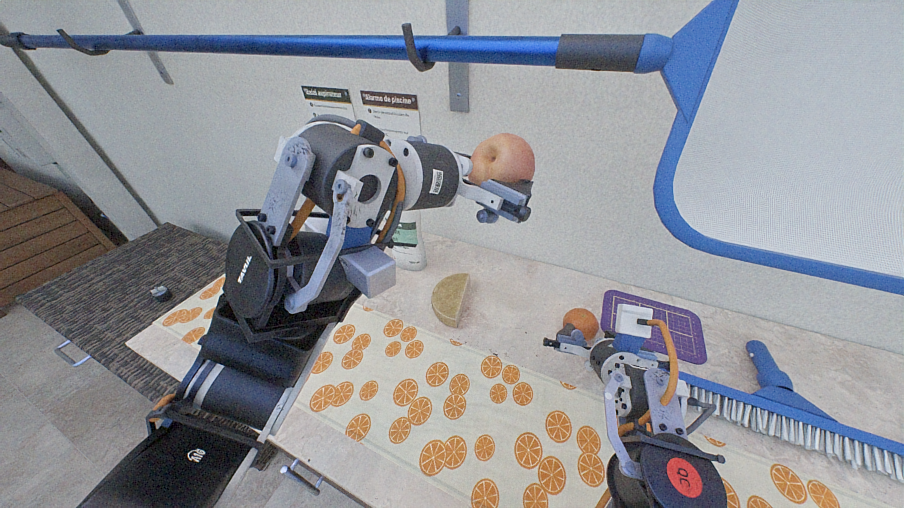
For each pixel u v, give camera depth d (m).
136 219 1.632
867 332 0.531
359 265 0.207
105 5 0.840
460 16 0.495
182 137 1.089
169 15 0.764
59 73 1.185
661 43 0.319
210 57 0.793
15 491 1.123
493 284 0.683
